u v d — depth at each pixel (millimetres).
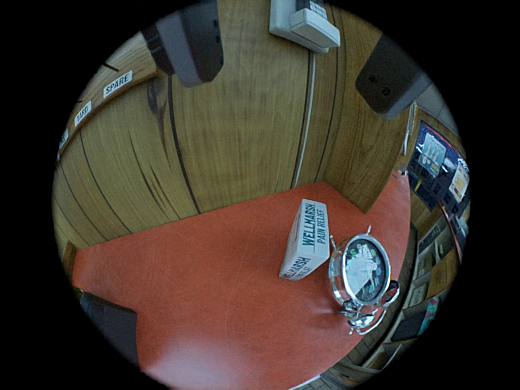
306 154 247
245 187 234
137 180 121
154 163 125
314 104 170
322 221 104
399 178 540
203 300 105
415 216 1029
